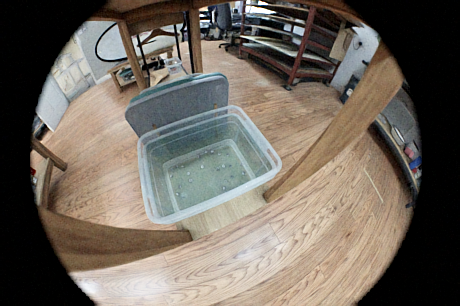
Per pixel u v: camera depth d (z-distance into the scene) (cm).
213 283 41.8
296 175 26.6
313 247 49.3
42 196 28.1
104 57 85.7
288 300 34.7
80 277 24.4
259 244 52.3
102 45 72.1
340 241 48.6
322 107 112.8
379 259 32.5
